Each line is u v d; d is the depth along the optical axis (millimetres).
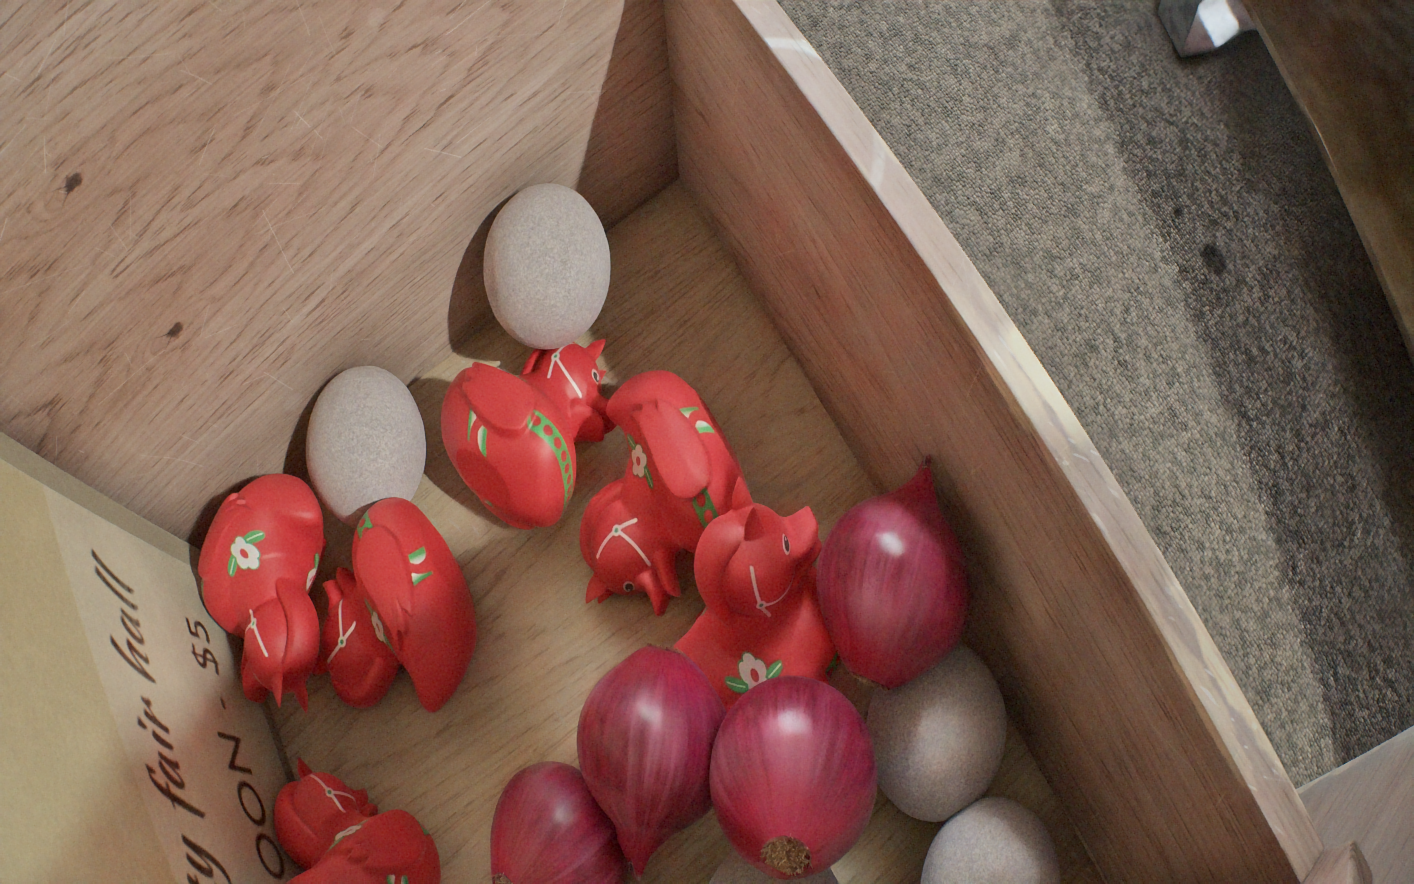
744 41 423
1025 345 351
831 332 485
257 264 424
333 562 527
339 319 487
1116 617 338
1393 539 861
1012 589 416
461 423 487
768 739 373
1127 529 325
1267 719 812
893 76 1080
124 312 382
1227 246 990
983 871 395
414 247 492
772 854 369
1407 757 338
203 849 369
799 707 378
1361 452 897
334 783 445
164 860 337
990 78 1076
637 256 584
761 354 558
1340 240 990
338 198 435
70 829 287
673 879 464
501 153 490
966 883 397
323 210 433
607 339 566
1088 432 923
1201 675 305
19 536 335
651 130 555
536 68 466
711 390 552
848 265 431
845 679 494
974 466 401
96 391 395
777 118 429
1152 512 891
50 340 357
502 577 521
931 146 1044
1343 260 980
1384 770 356
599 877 409
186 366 430
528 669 503
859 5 1119
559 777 426
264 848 418
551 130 503
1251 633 842
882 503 417
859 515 416
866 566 401
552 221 484
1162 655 317
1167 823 360
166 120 340
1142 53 1088
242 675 469
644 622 509
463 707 497
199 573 462
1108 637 350
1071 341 957
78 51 290
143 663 394
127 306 381
